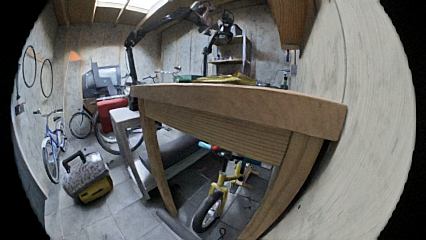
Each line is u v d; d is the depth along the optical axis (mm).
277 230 133
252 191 875
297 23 255
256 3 1169
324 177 82
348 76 62
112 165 980
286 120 107
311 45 210
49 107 603
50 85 601
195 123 225
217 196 553
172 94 203
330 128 79
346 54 58
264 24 1244
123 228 405
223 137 194
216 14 1589
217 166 1219
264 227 176
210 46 964
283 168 136
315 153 107
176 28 2196
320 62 153
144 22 1666
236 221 608
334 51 86
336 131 75
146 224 504
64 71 857
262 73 1491
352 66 51
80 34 875
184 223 579
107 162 999
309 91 250
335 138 76
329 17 70
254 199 789
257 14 1238
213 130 203
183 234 176
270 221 164
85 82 1053
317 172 107
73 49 881
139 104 366
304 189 125
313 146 108
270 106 114
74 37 784
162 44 2605
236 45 1586
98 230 281
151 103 320
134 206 615
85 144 1192
